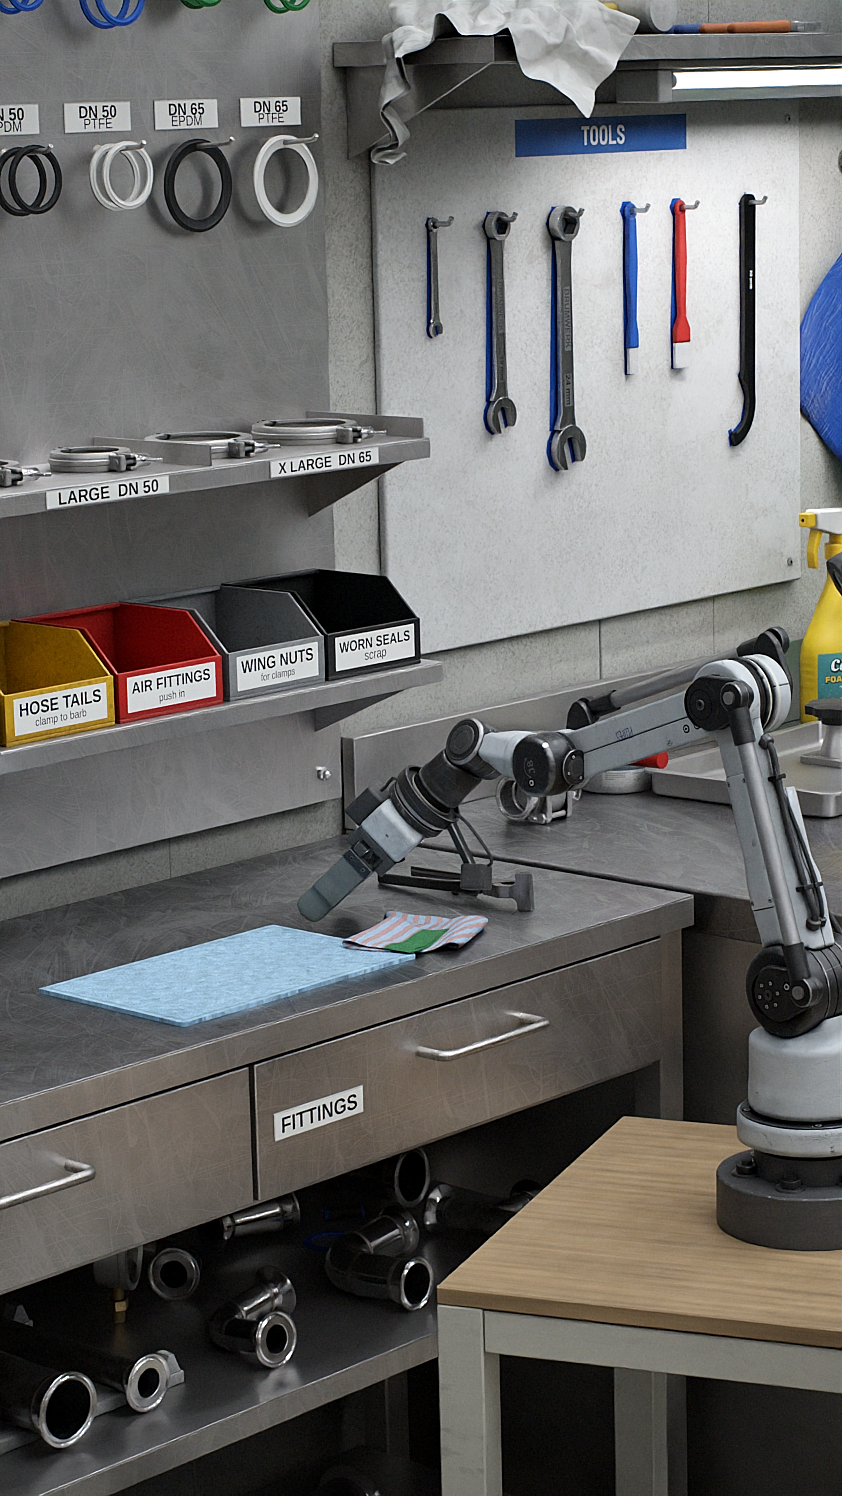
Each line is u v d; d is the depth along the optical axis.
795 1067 2.893
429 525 3.715
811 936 2.901
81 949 3.187
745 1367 2.746
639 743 3.056
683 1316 2.755
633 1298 2.790
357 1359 3.084
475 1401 2.837
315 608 3.558
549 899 3.337
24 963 3.141
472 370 3.739
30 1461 2.872
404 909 3.311
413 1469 3.651
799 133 4.145
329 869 3.220
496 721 3.817
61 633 3.196
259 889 3.409
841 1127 2.896
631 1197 3.043
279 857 3.549
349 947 3.147
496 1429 2.867
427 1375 3.738
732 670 2.906
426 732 3.733
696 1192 3.052
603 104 3.854
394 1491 3.595
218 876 3.470
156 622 3.312
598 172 3.859
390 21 3.603
